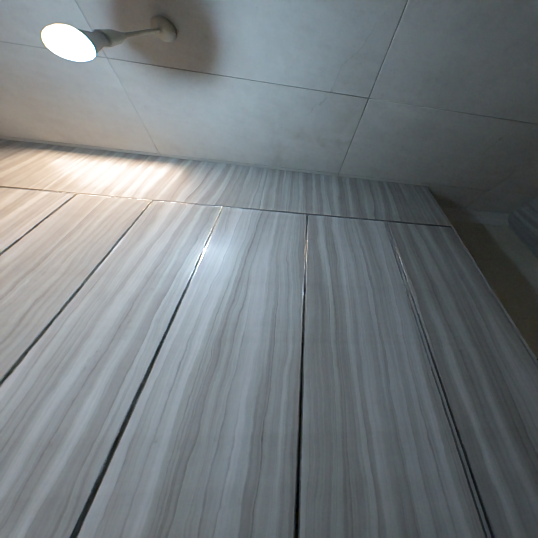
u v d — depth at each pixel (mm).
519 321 1004
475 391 572
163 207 874
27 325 537
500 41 690
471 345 655
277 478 421
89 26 676
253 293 675
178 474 408
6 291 584
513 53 717
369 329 647
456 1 613
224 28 672
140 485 393
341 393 529
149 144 1058
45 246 688
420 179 1243
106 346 530
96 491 382
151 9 638
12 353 496
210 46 713
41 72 788
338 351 593
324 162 1143
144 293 630
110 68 773
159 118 938
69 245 702
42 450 406
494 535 409
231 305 640
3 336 516
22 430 419
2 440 407
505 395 575
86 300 595
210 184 1020
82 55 417
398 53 721
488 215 1514
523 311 1045
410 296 747
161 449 427
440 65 750
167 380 501
